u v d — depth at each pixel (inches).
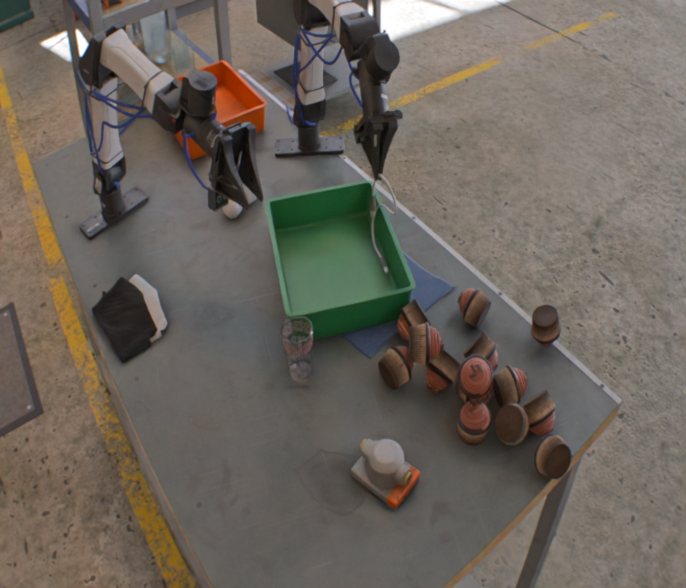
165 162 69.64
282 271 55.70
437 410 45.21
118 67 50.54
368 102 50.85
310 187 65.29
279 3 135.33
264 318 52.23
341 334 50.73
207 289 54.81
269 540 38.11
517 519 39.21
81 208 63.98
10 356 94.43
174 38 99.84
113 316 51.41
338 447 43.21
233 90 79.53
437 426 44.20
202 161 69.47
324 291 53.96
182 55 94.59
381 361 46.05
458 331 50.67
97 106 54.66
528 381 46.68
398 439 43.55
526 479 40.60
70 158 71.40
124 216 62.50
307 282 54.83
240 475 41.60
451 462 41.99
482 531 38.07
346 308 49.11
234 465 42.17
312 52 61.70
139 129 75.33
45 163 70.96
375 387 46.92
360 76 51.42
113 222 61.58
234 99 79.17
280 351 49.64
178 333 51.10
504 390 43.71
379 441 40.72
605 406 44.42
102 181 58.50
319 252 57.60
